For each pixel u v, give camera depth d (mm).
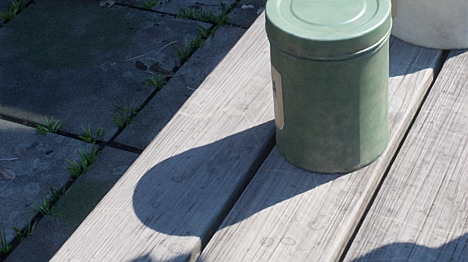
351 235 651
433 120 735
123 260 618
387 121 701
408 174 683
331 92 647
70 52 2110
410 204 658
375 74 657
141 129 1880
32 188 1741
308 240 630
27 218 1676
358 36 628
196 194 669
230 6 2246
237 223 644
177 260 617
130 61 2078
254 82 779
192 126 732
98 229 641
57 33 2176
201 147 711
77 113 1926
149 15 2236
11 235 1642
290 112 668
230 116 742
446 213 650
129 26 2197
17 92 1988
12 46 2133
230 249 624
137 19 2222
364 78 650
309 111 658
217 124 734
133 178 684
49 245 1622
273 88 681
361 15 649
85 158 1808
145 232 638
